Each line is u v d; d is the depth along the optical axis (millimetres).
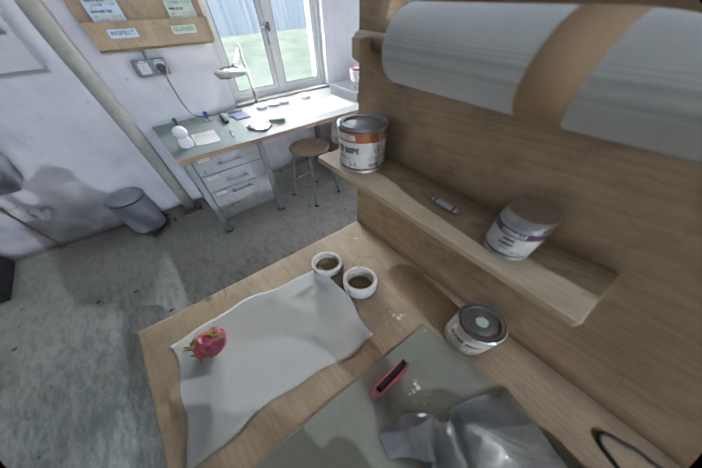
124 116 1561
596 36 209
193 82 1836
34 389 1315
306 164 2836
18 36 1258
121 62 1576
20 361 1413
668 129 201
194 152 1554
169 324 704
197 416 554
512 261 408
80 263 1888
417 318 703
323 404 565
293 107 2062
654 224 328
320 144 2044
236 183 1843
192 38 1612
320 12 2050
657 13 196
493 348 642
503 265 403
